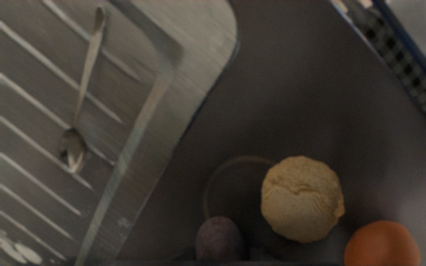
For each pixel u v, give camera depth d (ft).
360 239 0.801
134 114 0.805
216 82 0.709
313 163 0.778
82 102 0.754
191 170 0.865
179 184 0.896
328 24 0.606
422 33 0.638
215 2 0.603
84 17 0.667
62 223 1.076
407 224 0.865
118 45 0.699
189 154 0.836
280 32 0.630
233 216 0.937
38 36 0.703
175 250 1.047
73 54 0.721
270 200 0.814
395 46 0.821
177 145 0.820
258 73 0.689
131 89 0.764
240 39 0.648
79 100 0.750
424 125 0.697
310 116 0.733
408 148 0.738
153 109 0.766
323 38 0.624
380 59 0.633
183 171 0.870
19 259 1.221
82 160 0.882
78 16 0.667
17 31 0.701
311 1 0.584
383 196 0.827
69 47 0.712
